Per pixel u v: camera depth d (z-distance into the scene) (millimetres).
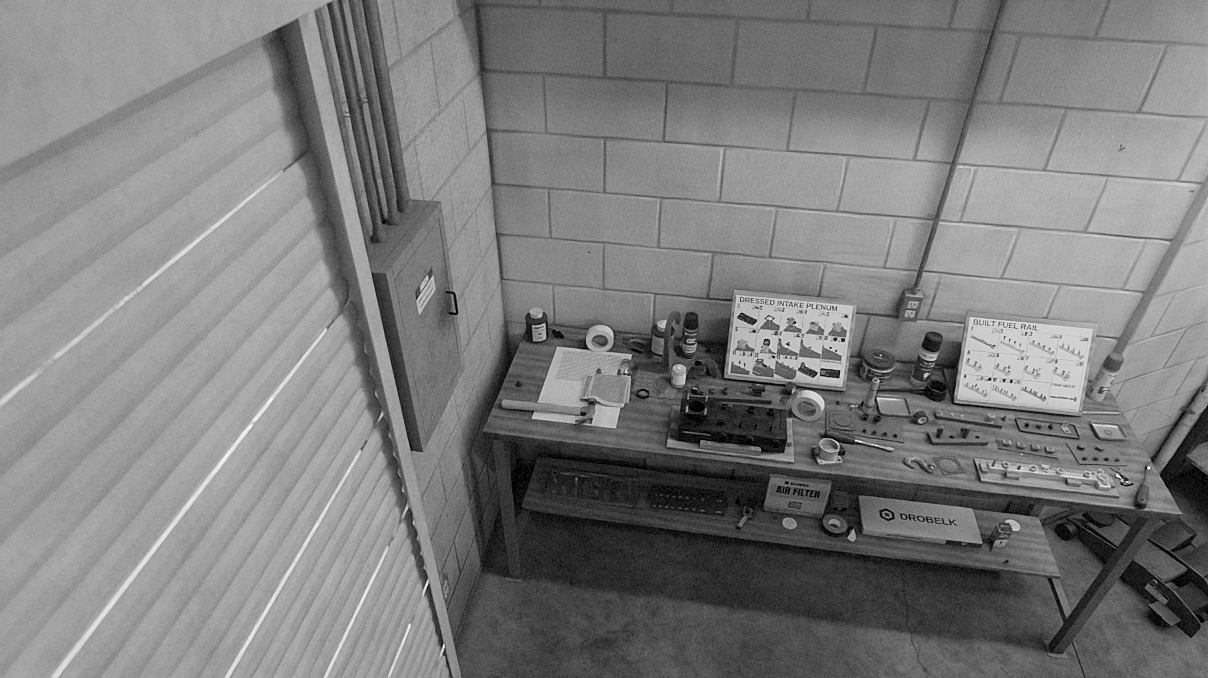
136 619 1042
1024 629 2894
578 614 2930
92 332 933
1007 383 2606
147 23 745
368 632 1825
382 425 1810
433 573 2187
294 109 1336
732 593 3015
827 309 2653
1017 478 2329
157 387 1059
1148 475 2370
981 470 2356
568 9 2246
